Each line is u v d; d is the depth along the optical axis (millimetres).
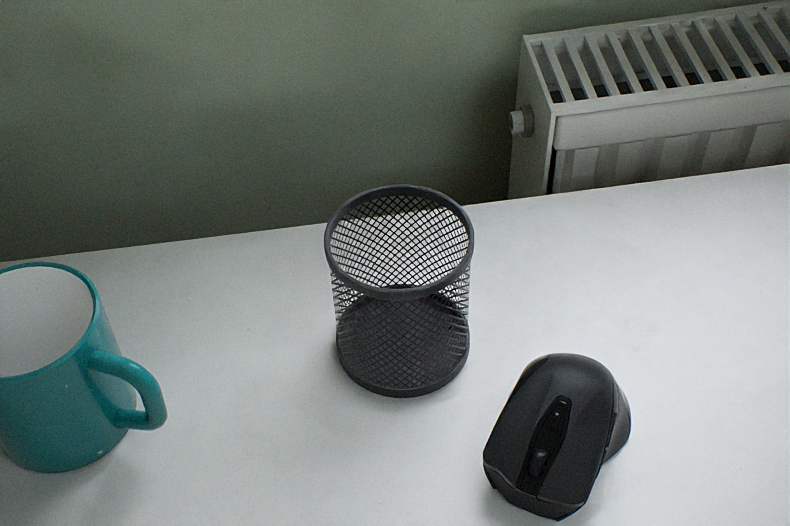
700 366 577
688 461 537
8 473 554
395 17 750
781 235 642
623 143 709
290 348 601
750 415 554
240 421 567
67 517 533
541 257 640
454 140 851
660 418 555
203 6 723
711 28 739
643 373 576
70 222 867
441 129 839
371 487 535
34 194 839
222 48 752
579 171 724
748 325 596
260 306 625
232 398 578
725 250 636
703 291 615
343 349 594
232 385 585
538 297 618
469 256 513
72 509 536
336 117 815
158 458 554
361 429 559
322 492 534
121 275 649
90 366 504
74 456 540
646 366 579
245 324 615
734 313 602
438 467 541
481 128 844
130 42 739
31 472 553
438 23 759
